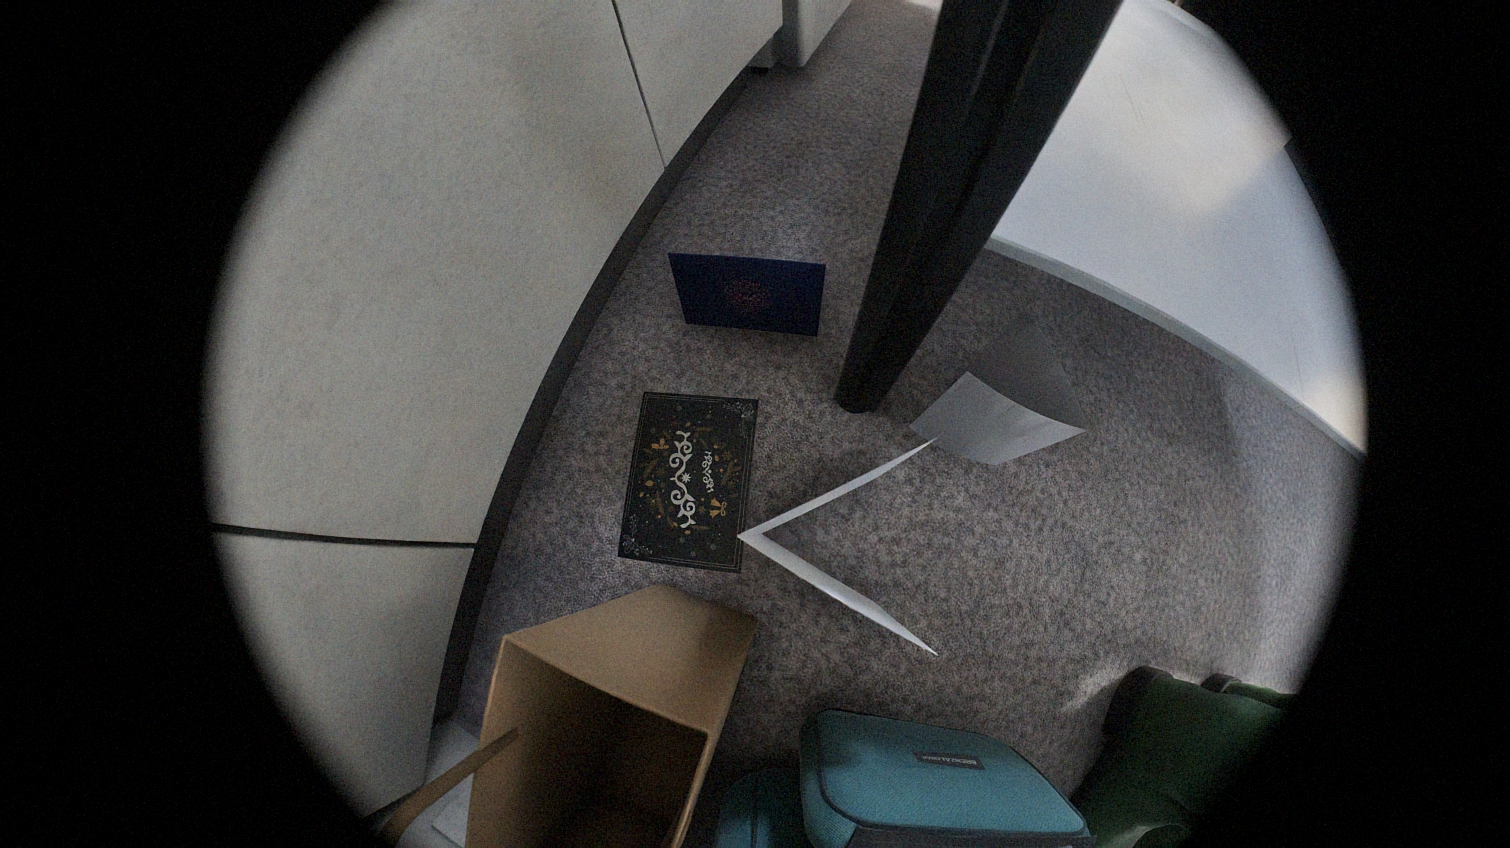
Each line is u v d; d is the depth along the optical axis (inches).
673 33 10.40
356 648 5.97
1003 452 13.43
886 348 11.05
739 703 13.10
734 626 11.81
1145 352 16.62
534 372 11.08
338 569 5.58
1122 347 16.70
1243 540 13.63
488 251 7.94
